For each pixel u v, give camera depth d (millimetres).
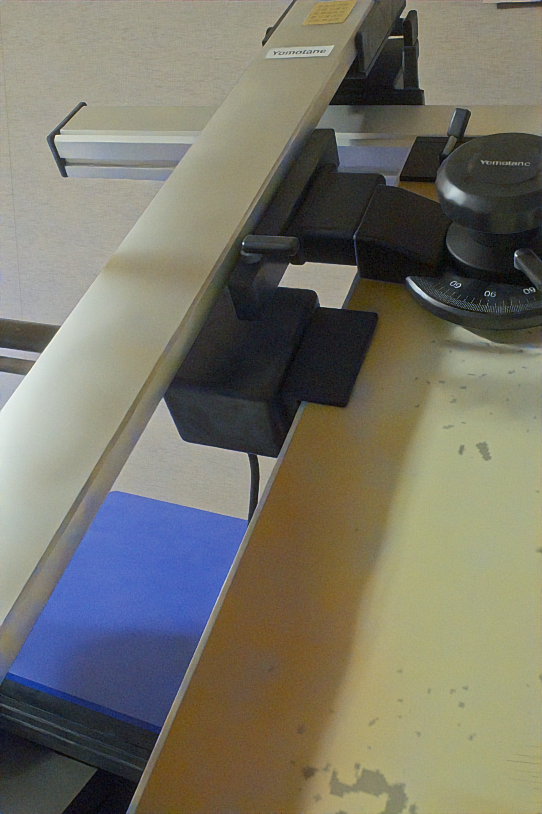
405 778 303
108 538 873
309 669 340
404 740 313
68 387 392
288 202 483
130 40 935
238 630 358
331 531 384
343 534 381
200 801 312
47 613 727
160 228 471
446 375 437
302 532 387
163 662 662
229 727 329
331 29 608
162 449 1083
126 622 717
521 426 404
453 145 562
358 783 305
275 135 516
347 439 420
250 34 878
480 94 805
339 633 348
